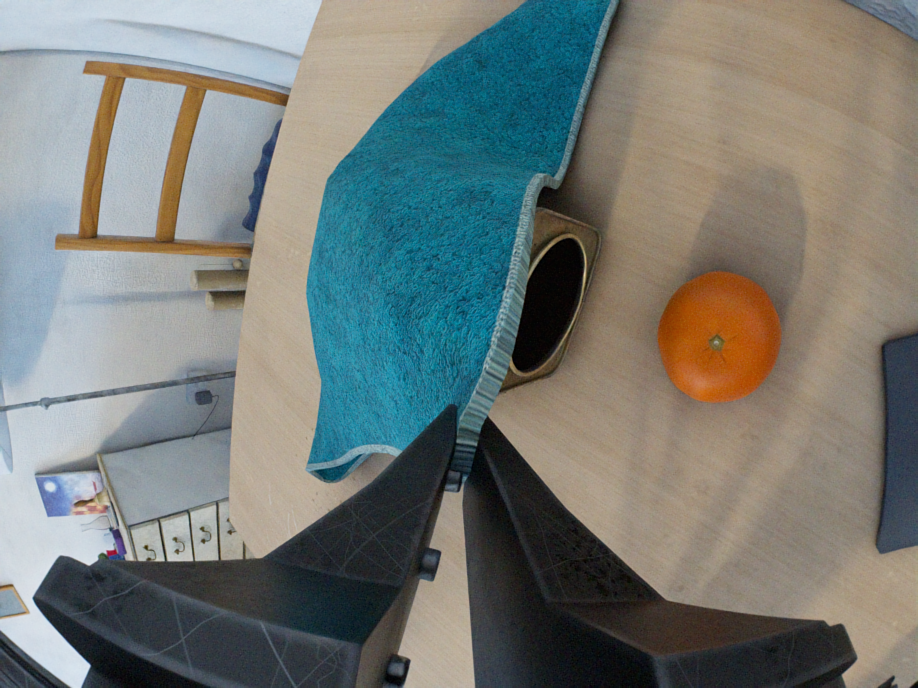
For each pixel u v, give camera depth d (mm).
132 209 1193
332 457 265
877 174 117
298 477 400
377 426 171
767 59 139
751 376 142
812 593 145
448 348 107
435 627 307
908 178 106
